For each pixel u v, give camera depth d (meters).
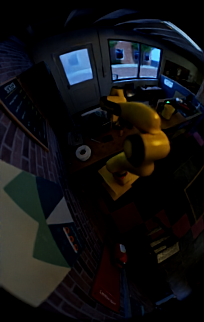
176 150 1.845
